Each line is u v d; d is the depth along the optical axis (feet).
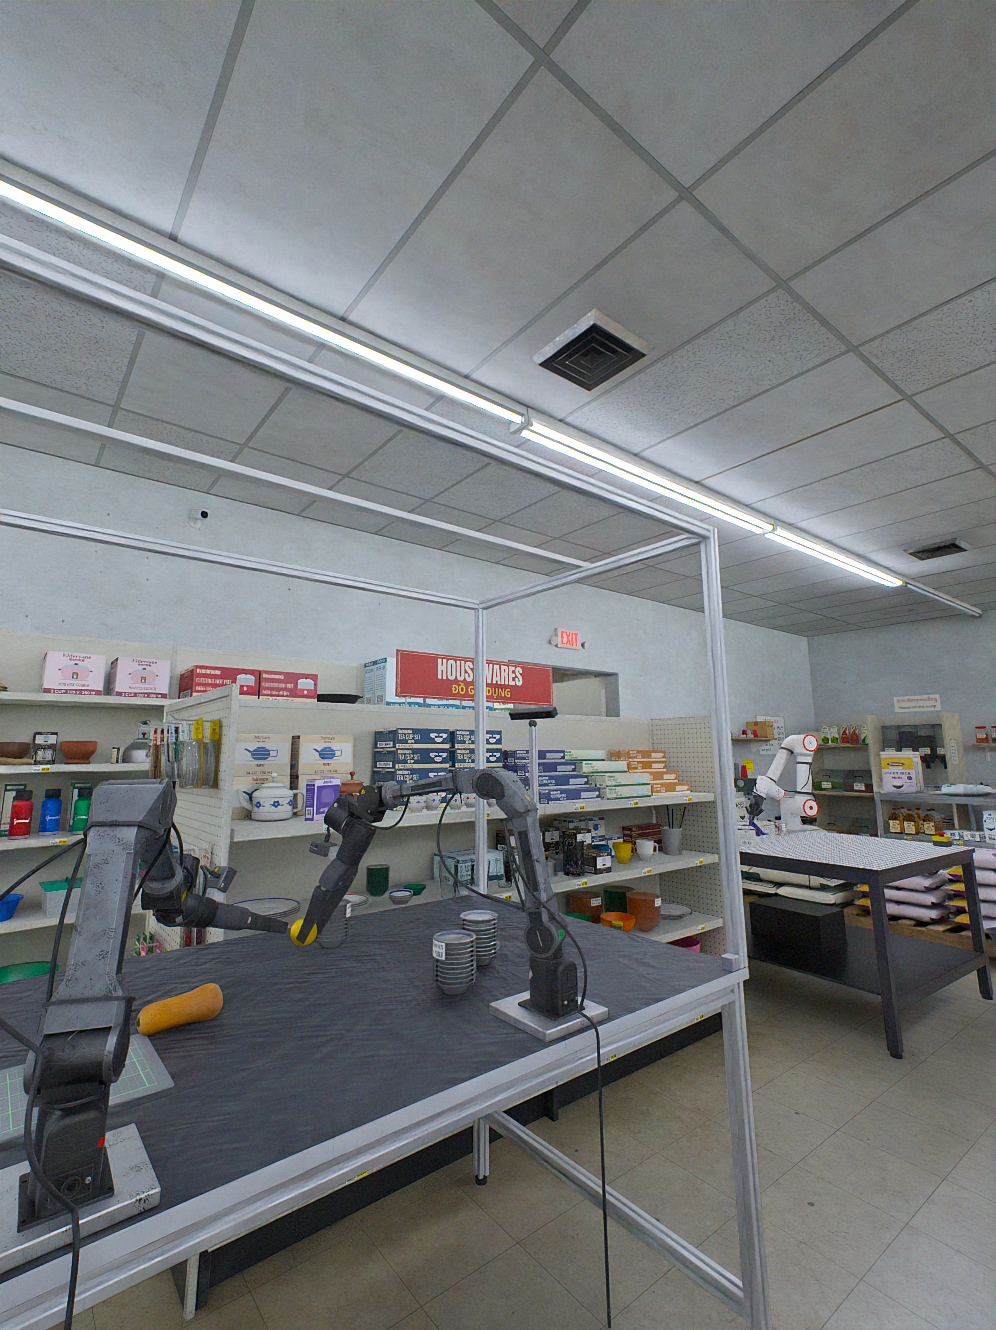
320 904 4.082
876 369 9.300
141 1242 2.096
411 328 8.306
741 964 4.447
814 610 24.638
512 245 6.988
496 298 7.775
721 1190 6.239
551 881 8.052
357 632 15.227
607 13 4.892
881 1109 7.666
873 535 16.287
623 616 21.741
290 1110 2.713
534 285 7.571
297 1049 3.265
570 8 4.859
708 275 7.456
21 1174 2.271
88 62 5.231
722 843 4.630
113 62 5.227
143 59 5.203
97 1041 2.238
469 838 8.704
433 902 6.459
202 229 6.795
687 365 9.137
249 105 5.540
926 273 7.505
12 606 11.117
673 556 17.828
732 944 4.515
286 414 10.359
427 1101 2.793
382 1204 6.056
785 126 5.757
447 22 4.938
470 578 17.670
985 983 11.133
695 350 8.807
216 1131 2.576
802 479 12.939
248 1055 3.211
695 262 7.260
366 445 11.381
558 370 9.082
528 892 3.716
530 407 10.177
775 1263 5.386
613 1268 5.317
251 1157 2.408
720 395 9.901
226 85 5.381
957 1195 6.239
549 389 9.684
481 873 6.828
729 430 10.952
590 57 5.180
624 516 14.822
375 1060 3.137
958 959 10.825
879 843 12.006
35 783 10.827
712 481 12.978
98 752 11.439
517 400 9.976
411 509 14.322
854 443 11.481
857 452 11.823
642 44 5.097
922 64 5.299
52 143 5.900
